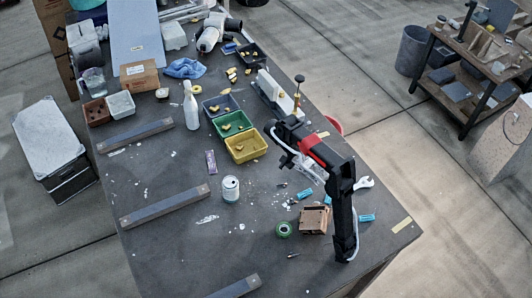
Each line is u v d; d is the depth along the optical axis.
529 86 3.111
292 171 1.535
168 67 1.942
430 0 4.813
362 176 1.530
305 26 4.019
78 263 2.108
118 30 1.984
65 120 2.454
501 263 2.190
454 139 2.963
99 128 1.651
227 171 1.521
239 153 1.583
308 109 1.786
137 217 1.317
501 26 2.827
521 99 2.122
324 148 1.059
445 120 3.115
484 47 2.425
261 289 1.197
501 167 2.430
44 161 2.201
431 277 2.143
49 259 2.108
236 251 1.288
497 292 2.050
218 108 1.732
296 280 1.223
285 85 1.898
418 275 2.154
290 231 1.328
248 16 4.116
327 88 3.310
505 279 2.109
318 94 3.248
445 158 2.815
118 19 2.005
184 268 1.234
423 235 2.349
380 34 4.014
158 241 1.296
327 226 1.311
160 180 1.475
